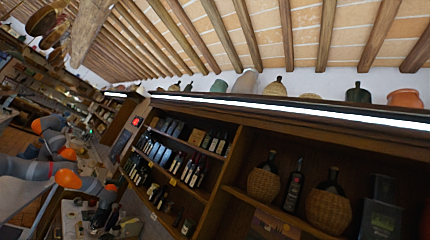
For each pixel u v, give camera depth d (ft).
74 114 15.033
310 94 2.845
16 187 2.861
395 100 2.043
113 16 5.154
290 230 2.361
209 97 4.407
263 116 2.755
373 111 1.990
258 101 3.394
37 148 7.590
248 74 4.136
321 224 1.755
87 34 5.337
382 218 1.498
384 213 1.510
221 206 2.891
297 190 2.330
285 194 2.428
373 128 1.681
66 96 14.466
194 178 3.269
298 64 4.031
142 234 3.874
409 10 1.807
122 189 5.200
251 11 3.209
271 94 3.325
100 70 13.950
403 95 1.967
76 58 9.945
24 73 11.358
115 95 9.890
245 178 3.306
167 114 6.423
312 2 2.485
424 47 1.976
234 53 4.614
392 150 1.528
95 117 12.138
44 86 12.921
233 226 2.882
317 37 3.068
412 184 1.777
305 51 3.549
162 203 3.401
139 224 3.779
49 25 3.467
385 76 2.749
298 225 1.786
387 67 2.804
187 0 3.575
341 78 3.293
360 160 2.330
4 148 7.242
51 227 3.264
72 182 2.634
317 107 2.601
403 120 1.834
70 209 3.445
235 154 2.972
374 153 2.008
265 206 2.127
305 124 2.266
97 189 3.149
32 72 11.493
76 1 5.091
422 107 1.768
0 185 2.578
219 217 2.920
